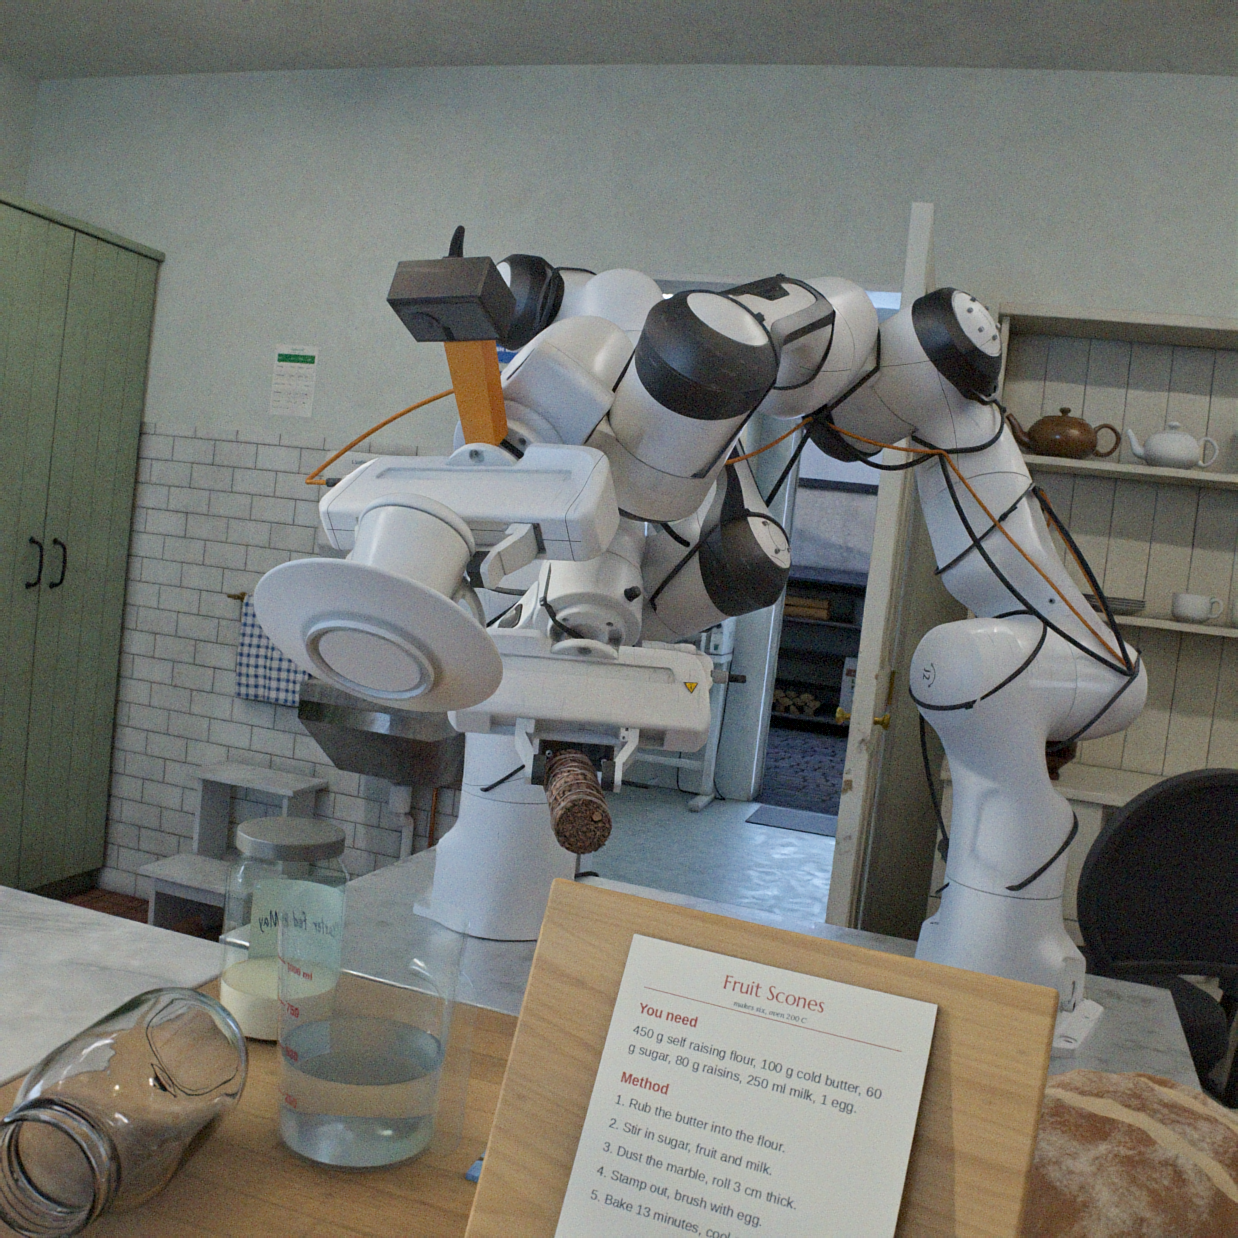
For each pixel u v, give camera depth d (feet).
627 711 3.027
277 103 11.862
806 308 3.150
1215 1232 1.940
